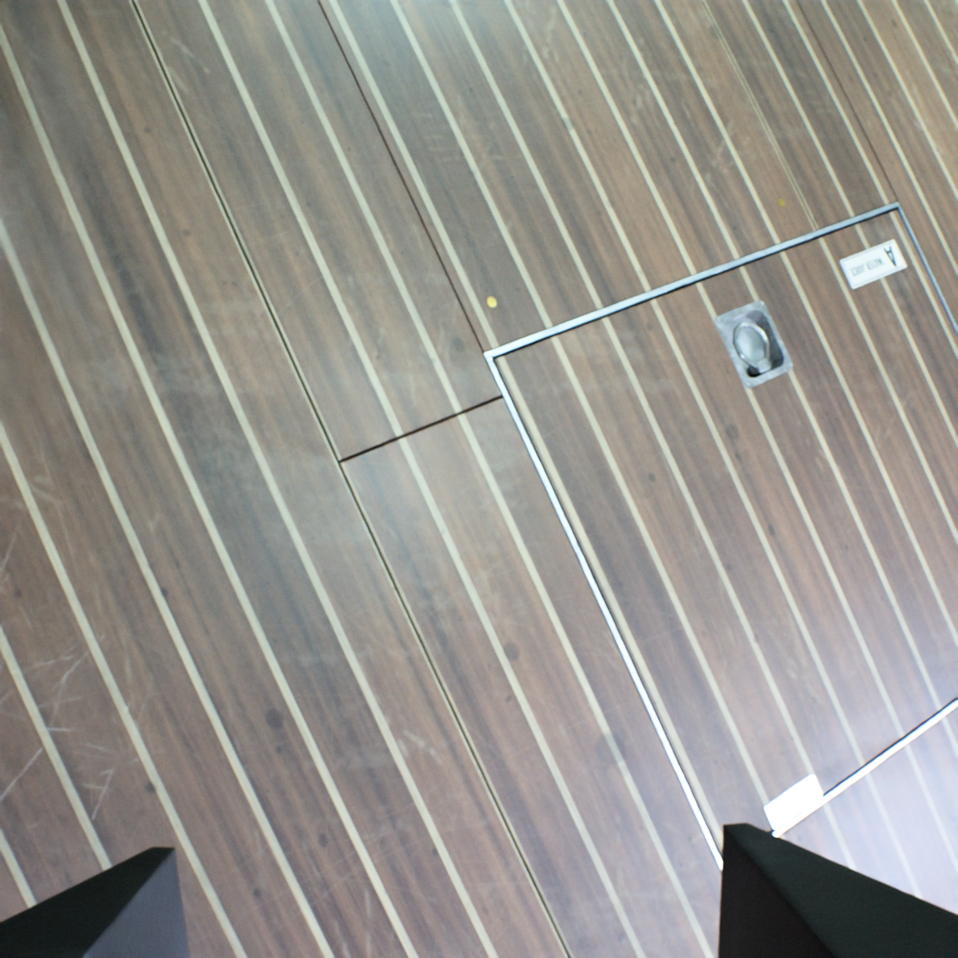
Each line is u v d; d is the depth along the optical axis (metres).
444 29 1.610
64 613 1.266
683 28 1.787
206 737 1.301
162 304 1.377
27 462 1.281
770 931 0.100
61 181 1.355
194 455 1.358
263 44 1.495
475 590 1.464
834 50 1.914
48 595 1.263
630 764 1.502
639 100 1.721
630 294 1.643
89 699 1.259
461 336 1.525
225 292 1.410
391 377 1.475
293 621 1.366
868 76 1.935
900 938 0.089
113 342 1.345
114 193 1.378
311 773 1.339
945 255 1.919
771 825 1.568
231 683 1.324
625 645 1.533
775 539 1.661
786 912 0.097
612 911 1.452
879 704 1.680
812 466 1.713
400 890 1.353
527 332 1.565
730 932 0.110
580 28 1.705
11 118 1.344
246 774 1.310
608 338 1.615
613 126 1.692
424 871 1.368
